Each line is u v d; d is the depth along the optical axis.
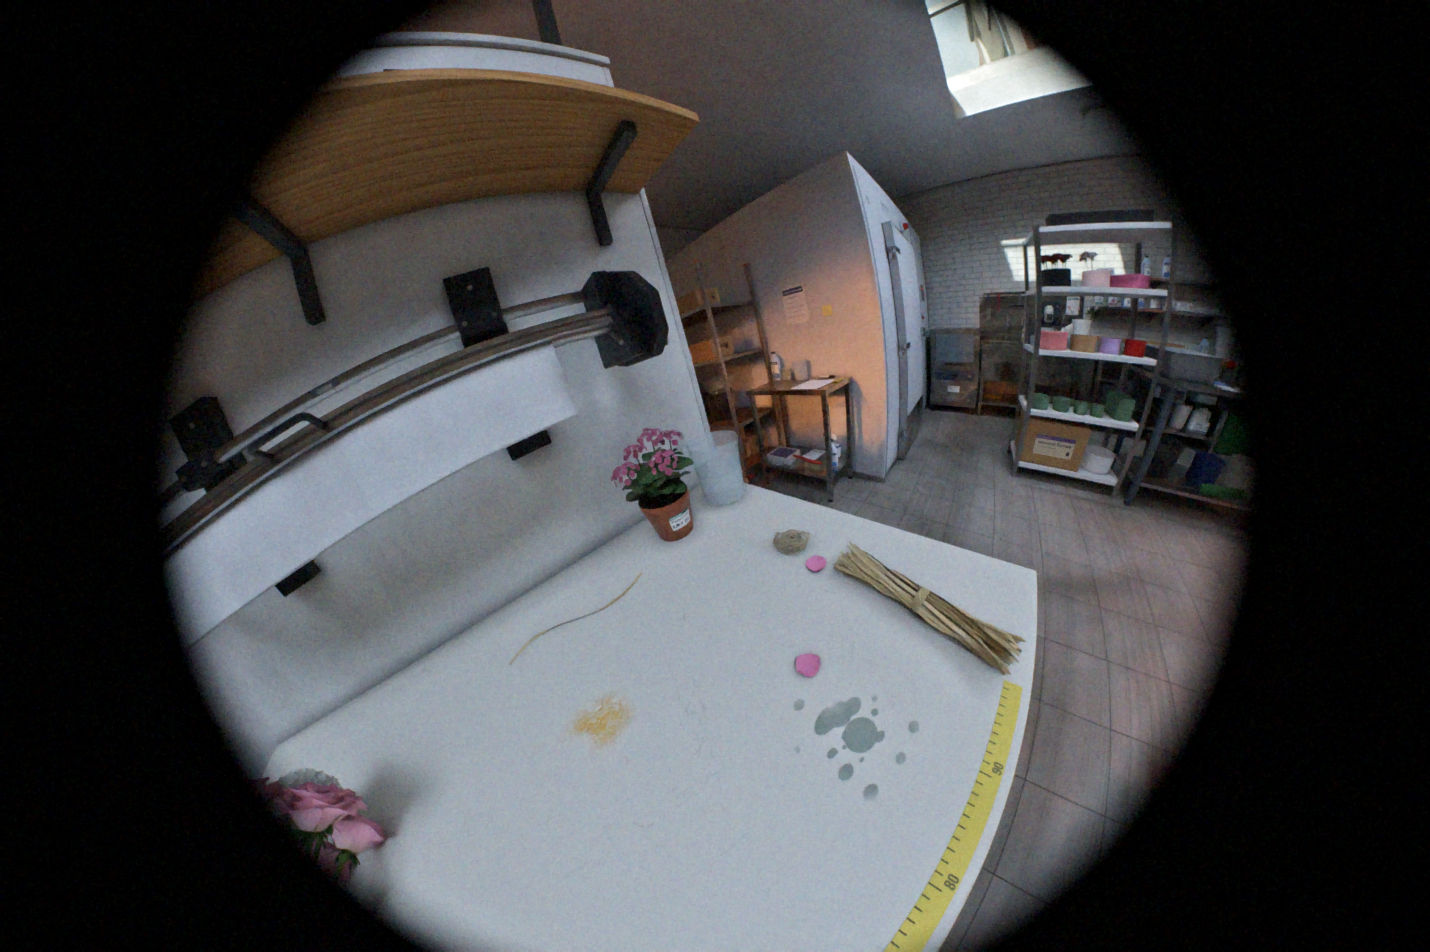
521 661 0.324
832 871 0.081
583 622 0.384
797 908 0.063
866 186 1.094
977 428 2.196
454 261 0.277
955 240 1.975
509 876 0.079
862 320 1.476
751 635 0.310
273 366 0.125
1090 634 0.461
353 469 0.166
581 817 0.140
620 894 0.081
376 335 0.231
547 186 0.309
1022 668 0.147
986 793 0.083
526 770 0.179
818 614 0.310
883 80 0.592
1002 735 0.112
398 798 0.110
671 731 0.220
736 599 0.369
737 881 0.089
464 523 0.386
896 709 0.180
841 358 1.731
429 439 0.221
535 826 0.127
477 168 0.199
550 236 0.363
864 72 0.567
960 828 0.072
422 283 0.256
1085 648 0.441
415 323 0.269
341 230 0.135
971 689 0.161
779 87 0.760
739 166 1.612
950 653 0.201
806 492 2.107
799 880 0.081
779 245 1.580
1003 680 0.150
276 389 0.135
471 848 0.092
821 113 0.963
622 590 0.436
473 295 0.300
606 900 0.076
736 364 2.536
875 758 0.149
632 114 0.211
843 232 1.231
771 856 0.102
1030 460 1.299
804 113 0.976
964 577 0.269
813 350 1.867
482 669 0.310
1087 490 0.979
